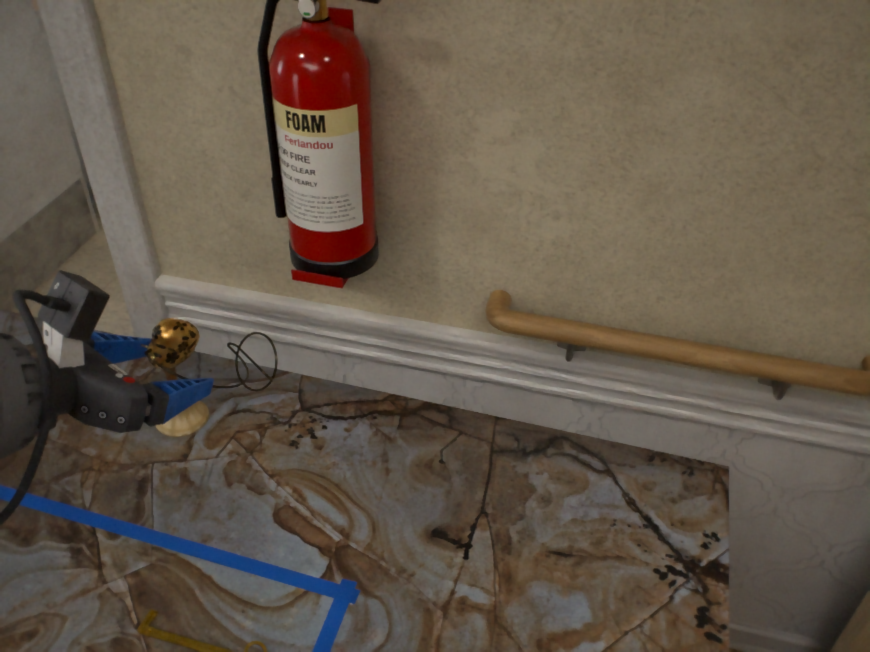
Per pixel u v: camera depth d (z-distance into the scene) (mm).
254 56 1271
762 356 1289
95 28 1304
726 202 1210
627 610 985
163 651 935
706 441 1513
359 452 1184
